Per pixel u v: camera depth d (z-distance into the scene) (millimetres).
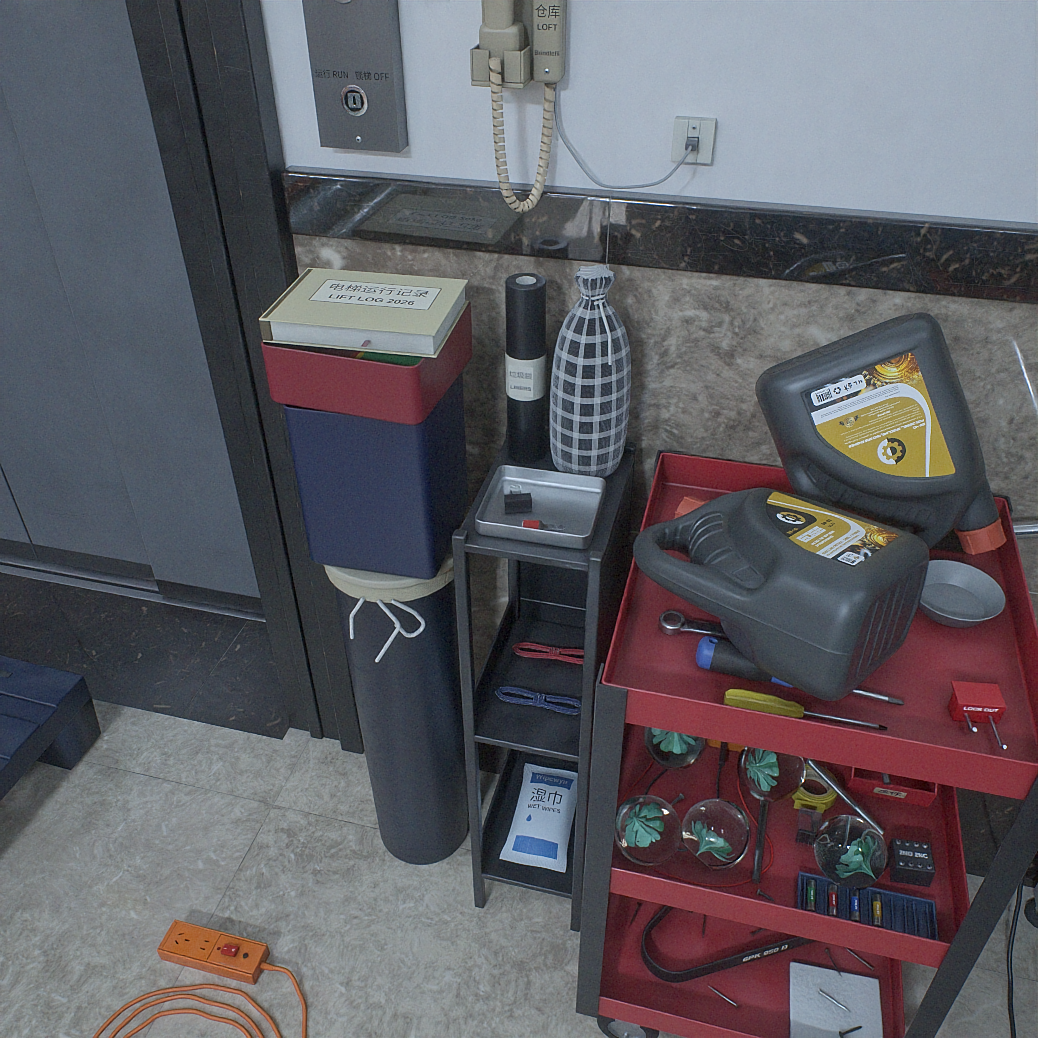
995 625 1028
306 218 1193
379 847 1653
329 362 1038
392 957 1496
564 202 1097
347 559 1215
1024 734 909
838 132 1007
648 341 1183
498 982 1463
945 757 847
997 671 974
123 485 2041
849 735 861
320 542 1207
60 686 1736
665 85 1024
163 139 1191
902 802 1198
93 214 1609
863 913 1077
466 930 1531
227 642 2051
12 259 1760
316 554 1222
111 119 1497
